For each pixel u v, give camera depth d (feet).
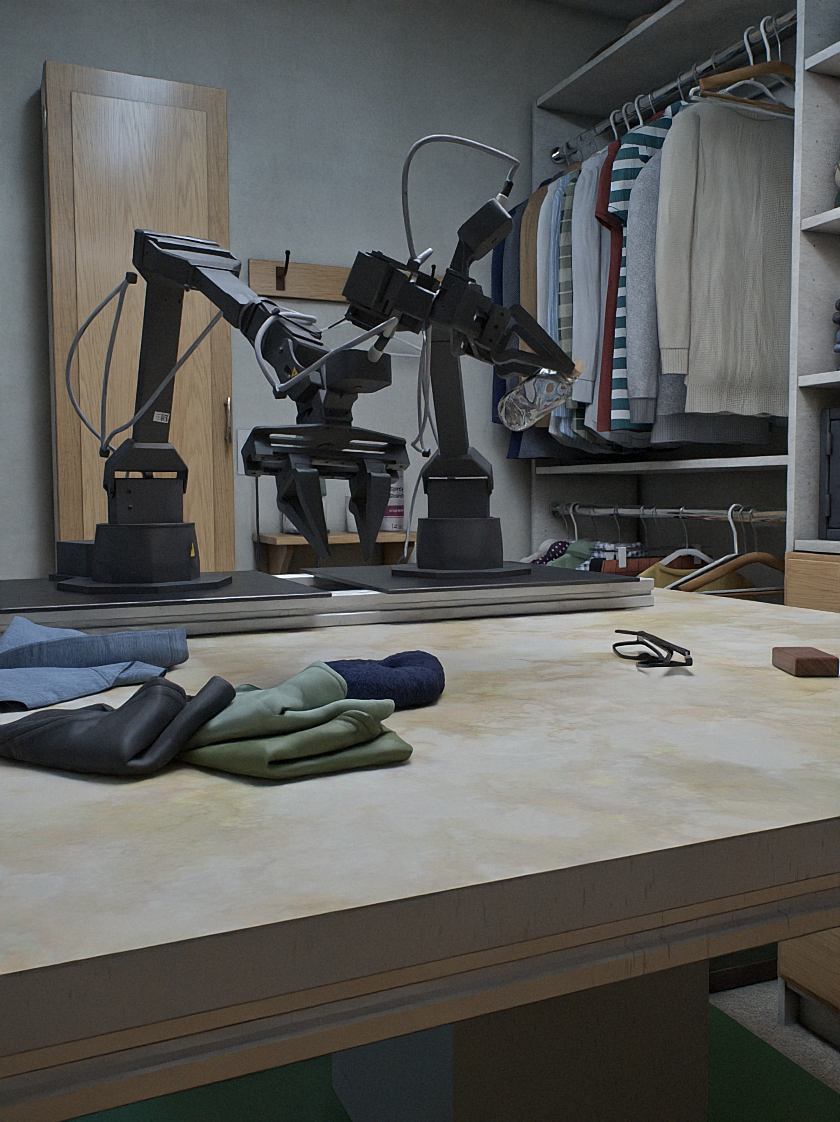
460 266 3.063
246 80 8.137
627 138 7.111
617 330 7.203
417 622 4.138
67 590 4.007
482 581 4.348
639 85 8.646
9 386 7.544
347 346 2.702
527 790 1.810
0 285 7.479
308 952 1.282
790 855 1.620
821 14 5.997
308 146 8.379
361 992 1.352
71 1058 1.198
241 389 8.267
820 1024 6.246
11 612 3.421
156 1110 4.324
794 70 6.650
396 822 1.638
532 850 1.508
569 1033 3.457
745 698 2.601
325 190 8.462
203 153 7.482
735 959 6.801
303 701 2.003
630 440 7.882
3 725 2.205
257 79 8.173
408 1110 3.636
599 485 9.631
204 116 7.469
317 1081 4.529
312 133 8.387
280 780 1.880
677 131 6.576
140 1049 1.258
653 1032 3.611
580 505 8.970
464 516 4.741
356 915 1.307
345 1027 1.345
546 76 9.262
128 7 7.734
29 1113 1.182
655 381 7.068
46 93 7.033
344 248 8.560
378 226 8.675
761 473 8.297
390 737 2.010
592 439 7.947
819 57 5.858
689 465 7.264
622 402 7.225
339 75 8.453
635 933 1.545
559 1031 3.440
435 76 8.810
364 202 8.610
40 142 7.534
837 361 6.214
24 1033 1.143
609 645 3.501
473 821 1.641
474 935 1.383
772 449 8.171
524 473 9.414
